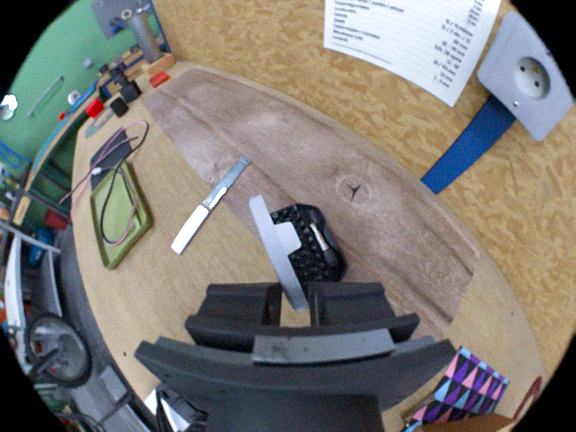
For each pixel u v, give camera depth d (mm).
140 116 371
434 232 226
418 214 238
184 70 467
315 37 204
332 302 63
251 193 257
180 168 283
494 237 188
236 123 316
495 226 179
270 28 231
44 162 593
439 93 147
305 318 196
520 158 98
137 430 427
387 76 186
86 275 208
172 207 255
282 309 200
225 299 64
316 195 253
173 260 224
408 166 272
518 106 54
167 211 252
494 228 182
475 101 115
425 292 196
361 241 227
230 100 350
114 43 774
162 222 246
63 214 1073
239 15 232
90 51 604
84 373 454
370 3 109
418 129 210
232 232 238
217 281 214
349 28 158
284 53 269
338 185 258
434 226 230
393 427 119
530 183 96
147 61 455
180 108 356
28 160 547
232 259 224
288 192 256
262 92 356
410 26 106
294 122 311
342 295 64
